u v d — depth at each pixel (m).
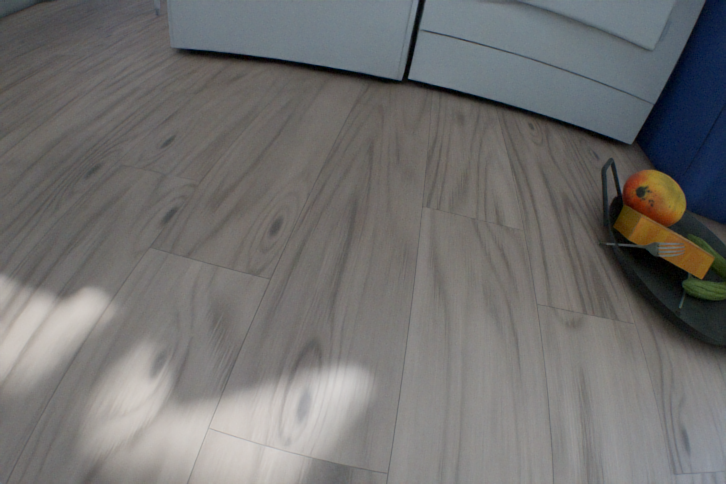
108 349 0.365
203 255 0.482
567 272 0.561
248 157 0.649
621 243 0.636
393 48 0.887
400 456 0.341
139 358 0.366
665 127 0.881
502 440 0.362
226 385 0.366
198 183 0.582
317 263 0.503
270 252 0.504
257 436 0.335
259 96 0.825
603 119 0.926
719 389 0.426
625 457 0.352
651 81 0.815
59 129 0.647
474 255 0.557
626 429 0.378
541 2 0.737
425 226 0.586
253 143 0.683
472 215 0.624
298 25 0.880
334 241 0.536
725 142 0.647
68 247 0.449
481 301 0.496
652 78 0.809
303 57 0.940
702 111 0.724
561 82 0.887
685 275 0.602
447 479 0.328
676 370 0.447
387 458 0.338
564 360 0.444
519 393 0.405
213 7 0.866
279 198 0.583
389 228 0.571
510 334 0.464
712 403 0.408
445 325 0.461
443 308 0.480
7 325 0.349
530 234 0.613
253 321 0.426
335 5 0.832
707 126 0.702
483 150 0.791
